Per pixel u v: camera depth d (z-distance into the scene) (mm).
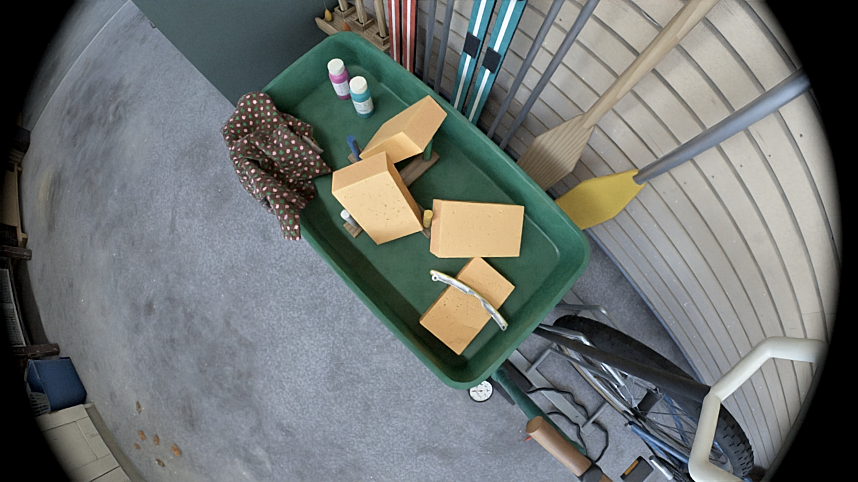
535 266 699
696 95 330
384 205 576
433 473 836
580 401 863
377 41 852
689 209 504
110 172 968
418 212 660
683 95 350
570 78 537
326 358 884
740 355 568
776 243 325
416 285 694
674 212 545
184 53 600
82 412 720
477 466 839
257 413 857
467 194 720
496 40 520
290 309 902
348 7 859
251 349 885
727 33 212
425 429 857
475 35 549
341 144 736
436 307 633
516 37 556
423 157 710
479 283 639
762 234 354
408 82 645
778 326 394
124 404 841
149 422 836
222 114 989
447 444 850
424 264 700
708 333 677
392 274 697
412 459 843
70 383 761
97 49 1092
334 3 861
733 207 391
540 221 680
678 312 765
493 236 623
